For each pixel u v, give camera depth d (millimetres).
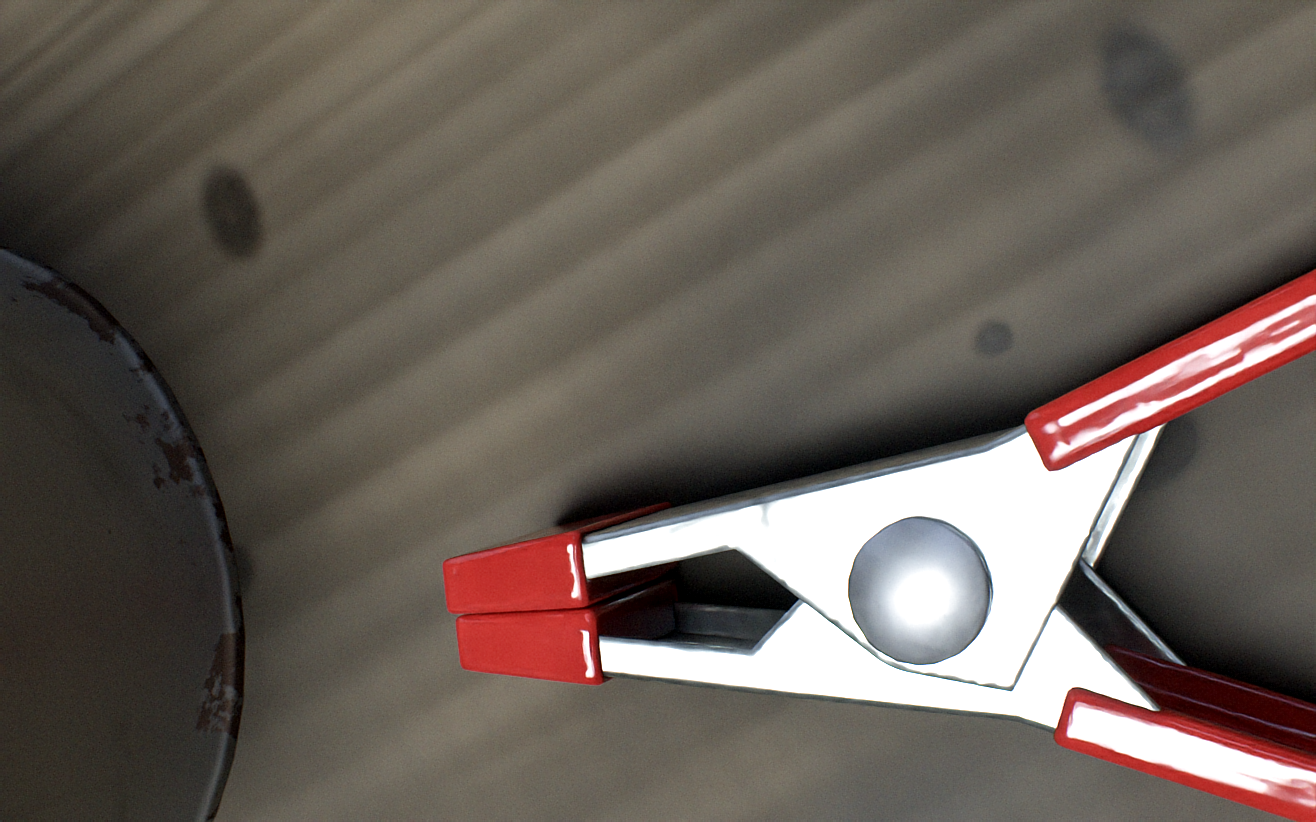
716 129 199
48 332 219
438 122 211
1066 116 185
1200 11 179
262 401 223
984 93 188
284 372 221
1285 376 178
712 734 204
